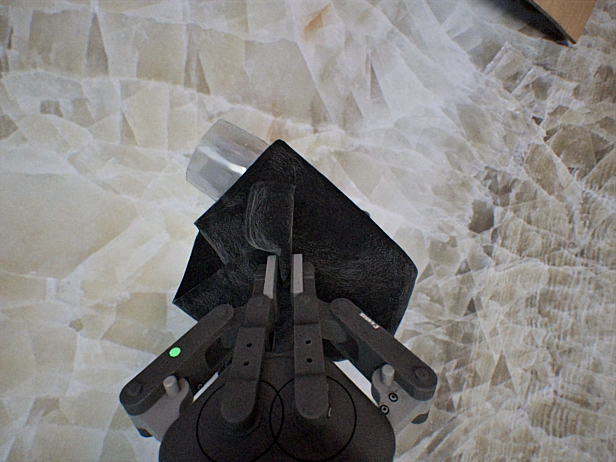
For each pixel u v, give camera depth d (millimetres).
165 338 305
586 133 362
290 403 122
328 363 136
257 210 203
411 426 330
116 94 306
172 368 137
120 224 304
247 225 207
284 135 323
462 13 349
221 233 264
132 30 310
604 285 359
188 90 314
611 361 357
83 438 295
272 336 172
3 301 291
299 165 267
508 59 353
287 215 198
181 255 309
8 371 290
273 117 323
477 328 341
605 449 354
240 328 147
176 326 307
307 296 167
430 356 334
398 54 339
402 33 340
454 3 348
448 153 343
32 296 293
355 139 332
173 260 308
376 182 333
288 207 199
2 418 288
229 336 163
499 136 350
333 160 328
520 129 353
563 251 355
